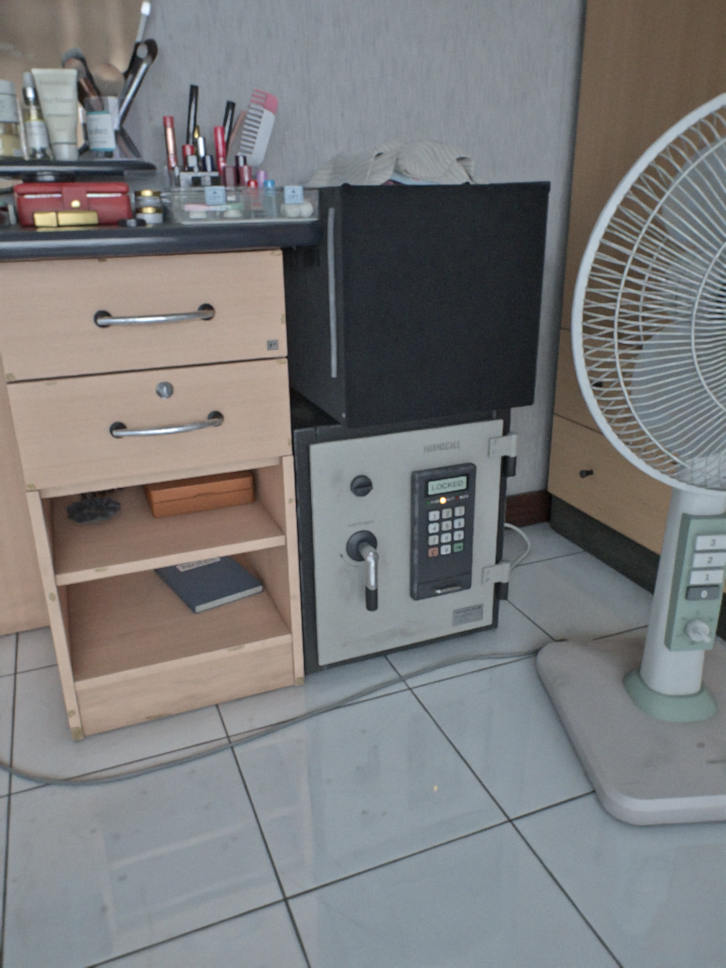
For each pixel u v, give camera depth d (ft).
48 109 3.567
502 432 4.056
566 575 5.167
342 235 3.294
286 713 3.832
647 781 3.155
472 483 3.961
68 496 4.260
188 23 3.971
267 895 2.835
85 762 3.519
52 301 2.953
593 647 4.082
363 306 3.412
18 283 2.888
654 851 2.998
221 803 3.269
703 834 3.074
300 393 4.262
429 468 3.907
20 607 4.525
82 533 3.785
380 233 3.328
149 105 4.030
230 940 2.666
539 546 5.596
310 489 3.736
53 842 3.084
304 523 3.788
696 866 2.929
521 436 5.682
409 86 4.508
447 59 4.539
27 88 3.588
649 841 3.045
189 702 3.832
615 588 4.988
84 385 3.103
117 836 3.108
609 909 2.759
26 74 3.579
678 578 3.325
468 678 4.086
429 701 3.905
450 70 4.567
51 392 3.064
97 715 3.661
